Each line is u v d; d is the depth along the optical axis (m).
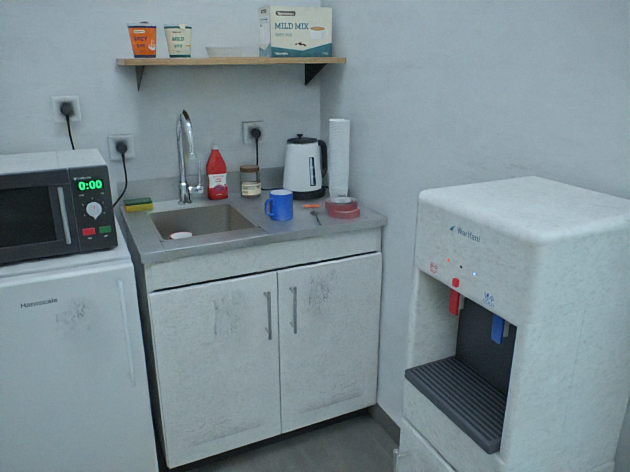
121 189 1.926
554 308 0.840
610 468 1.074
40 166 1.476
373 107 1.799
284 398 1.858
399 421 1.939
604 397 0.983
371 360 1.980
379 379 2.034
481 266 0.893
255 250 1.659
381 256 1.853
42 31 1.686
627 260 0.886
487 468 0.953
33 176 1.408
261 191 2.142
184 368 1.653
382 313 1.941
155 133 1.926
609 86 1.017
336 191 1.875
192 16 1.862
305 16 1.850
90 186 1.477
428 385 1.084
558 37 1.104
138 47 1.680
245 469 1.854
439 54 1.453
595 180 1.073
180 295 1.575
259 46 1.928
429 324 1.137
